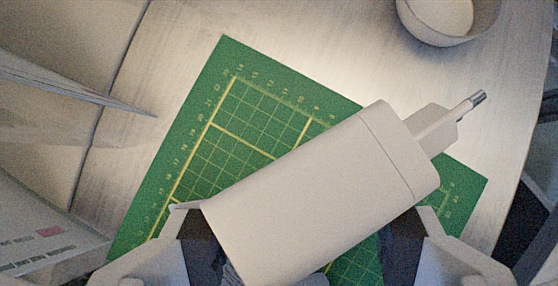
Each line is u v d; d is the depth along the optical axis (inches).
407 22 7.97
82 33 8.94
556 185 40.90
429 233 3.63
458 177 8.12
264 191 3.52
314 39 8.66
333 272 8.26
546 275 11.27
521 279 12.21
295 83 8.53
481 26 7.65
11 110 9.06
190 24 8.93
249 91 8.61
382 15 8.55
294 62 8.67
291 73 8.55
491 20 7.25
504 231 31.91
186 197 8.62
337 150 3.66
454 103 8.32
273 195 3.51
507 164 8.13
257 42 8.77
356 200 3.51
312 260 3.35
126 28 8.83
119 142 8.94
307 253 3.35
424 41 8.23
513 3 8.27
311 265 3.36
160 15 9.01
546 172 41.16
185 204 8.56
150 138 8.87
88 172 8.98
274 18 8.76
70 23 9.00
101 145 8.98
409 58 8.45
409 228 3.74
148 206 8.69
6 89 9.12
